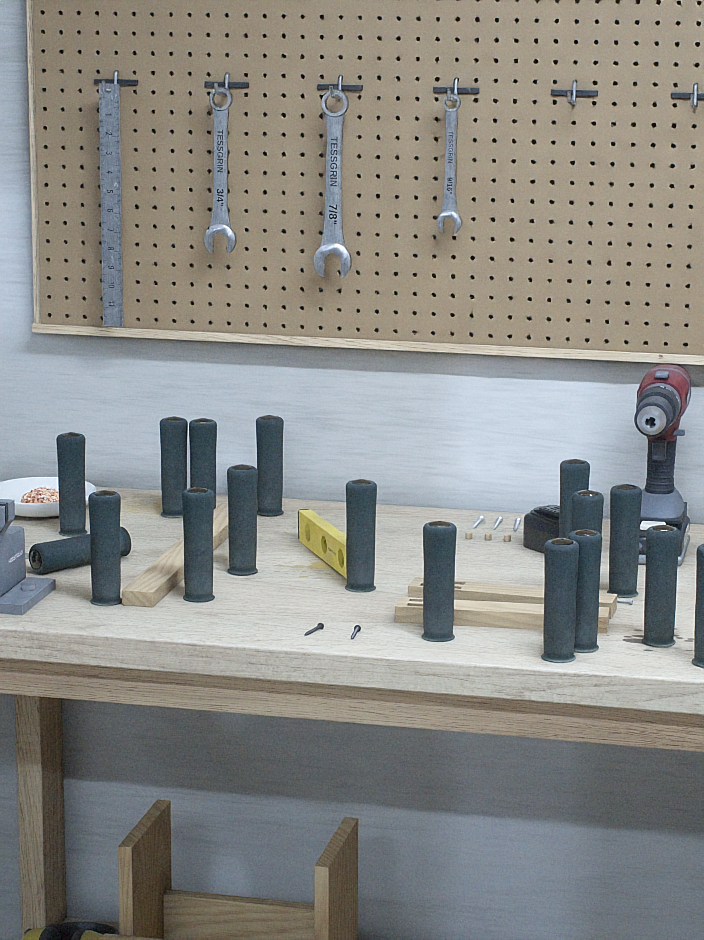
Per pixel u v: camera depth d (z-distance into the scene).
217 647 2.563
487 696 2.505
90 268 3.159
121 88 3.092
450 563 2.556
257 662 2.556
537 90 2.969
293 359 3.152
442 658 2.517
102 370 3.217
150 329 3.157
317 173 3.058
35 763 3.276
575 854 3.223
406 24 2.988
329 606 2.701
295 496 3.196
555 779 3.204
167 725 3.318
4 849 3.422
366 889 3.306
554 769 3.201
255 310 3.120
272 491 3.090
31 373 3.242
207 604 2.706
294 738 3.278
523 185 3.001
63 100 3.113
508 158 2.997
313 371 3.149
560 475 2.853
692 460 3.060
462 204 3.024
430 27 2.982
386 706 2.609
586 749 3.184
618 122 2.955
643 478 3.081
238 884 3.350
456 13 2.970
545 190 2.996
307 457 3.179
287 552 2.926
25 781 3.286
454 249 3.040
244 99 3.058
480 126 2.996
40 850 3.306
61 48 3.098
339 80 3.018
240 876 3.346
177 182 3.104
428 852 3.272
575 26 2.940
